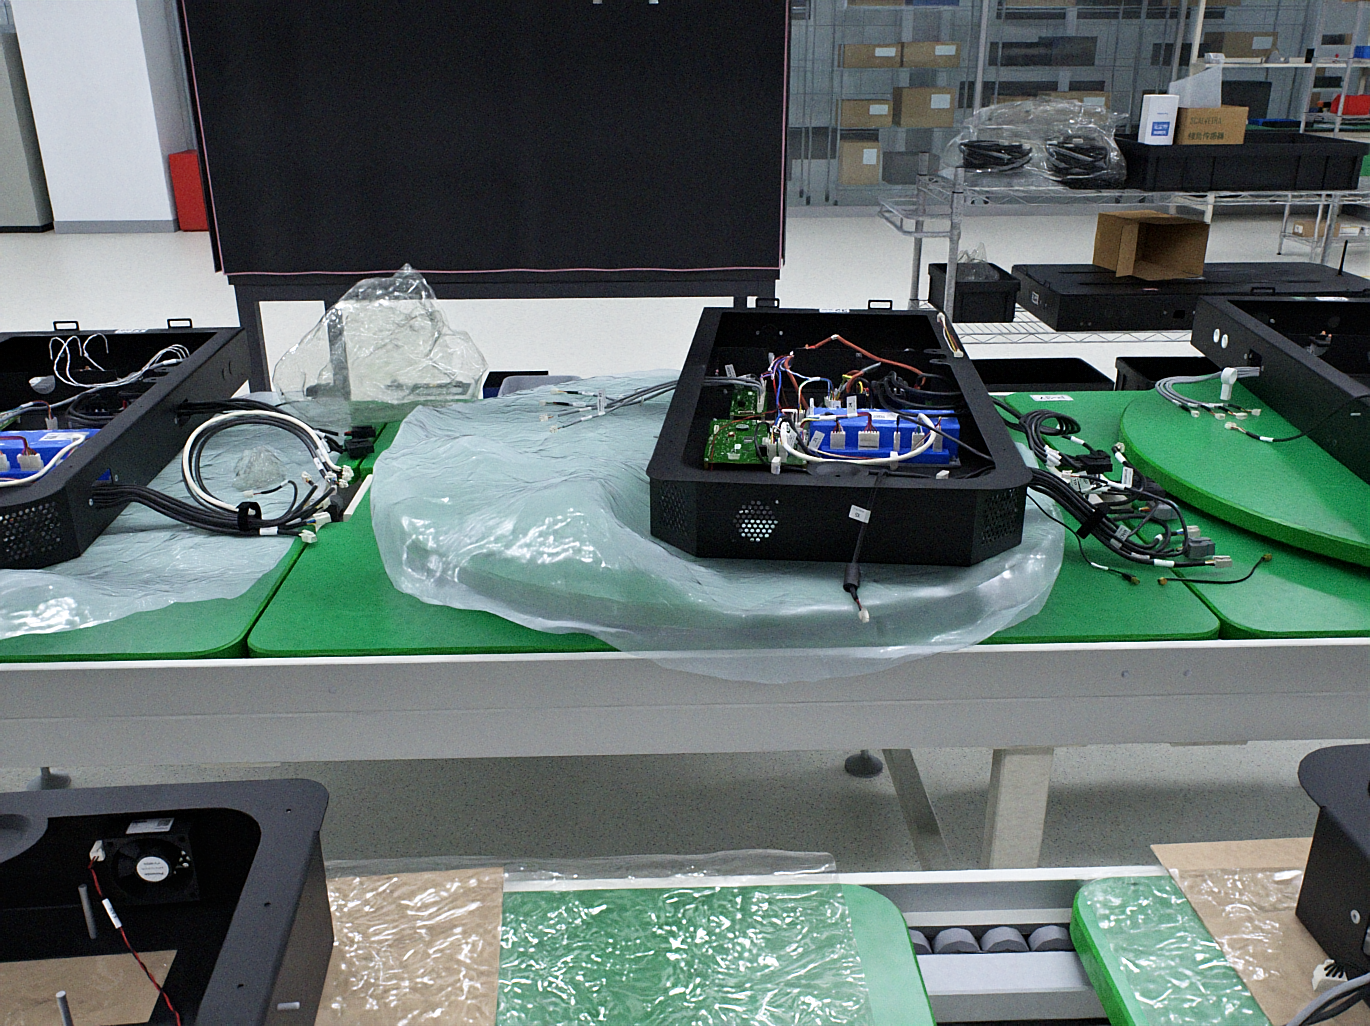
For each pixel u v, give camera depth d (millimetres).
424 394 2796
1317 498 1577
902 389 1927
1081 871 949
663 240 3046
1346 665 1312
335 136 2920
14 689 1266
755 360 2048
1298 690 1322
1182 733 1338
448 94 2894
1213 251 8293
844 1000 815
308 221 3001
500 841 2241
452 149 2941
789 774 2441
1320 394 1773
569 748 1318
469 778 2431
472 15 2830
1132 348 5741
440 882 923
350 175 2955
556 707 1299
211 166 2928
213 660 1274
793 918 890
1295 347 1930
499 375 2630
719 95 2920
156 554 1510
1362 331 2318
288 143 2922
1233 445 1781
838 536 1373
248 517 1599
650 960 850
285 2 2808
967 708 1316
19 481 1634
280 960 709
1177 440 1804
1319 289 3250
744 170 2997
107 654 1276
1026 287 3484
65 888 889
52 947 855
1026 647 1295
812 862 2181
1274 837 2245
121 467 1652
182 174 9082
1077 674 1304
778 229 3047
